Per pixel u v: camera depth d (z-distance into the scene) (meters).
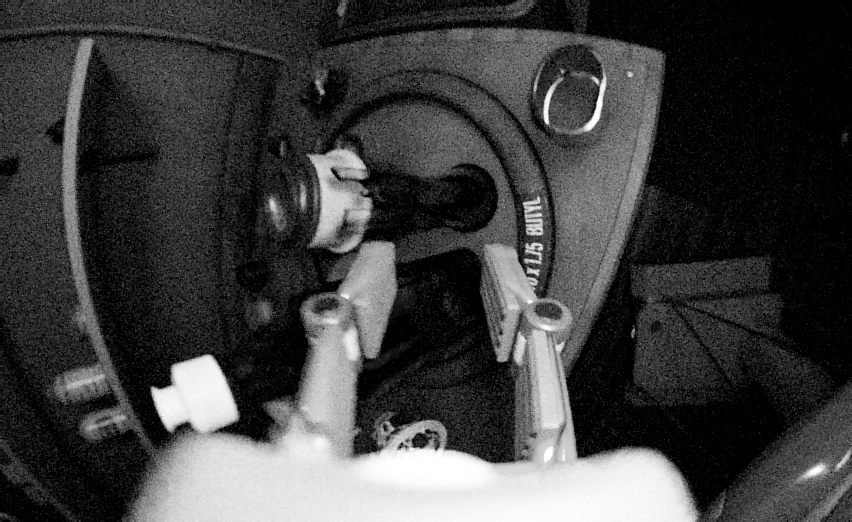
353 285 0.090
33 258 0.152
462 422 0.310
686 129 0.696
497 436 0.286
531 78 0.218
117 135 0.259
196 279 0.486
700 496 0.685
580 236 0.219
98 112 0.206
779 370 0.303
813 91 0.299
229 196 0.485
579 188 0.214
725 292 0.588
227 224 0.501
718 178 0.658
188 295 0.477
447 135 0.272
